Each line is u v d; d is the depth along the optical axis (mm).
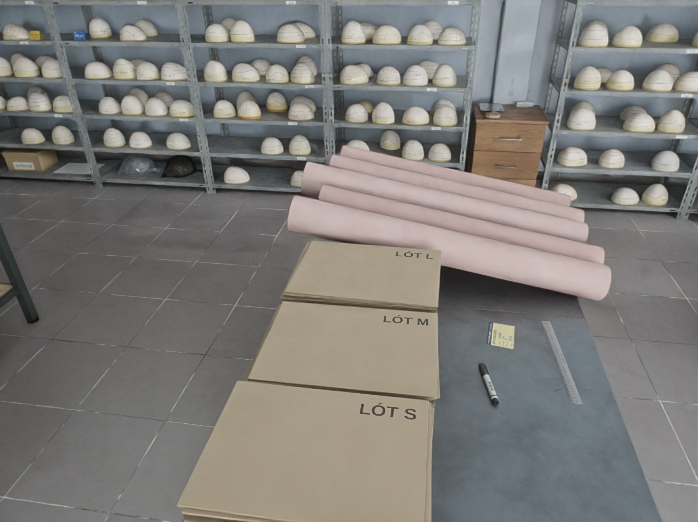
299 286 1359
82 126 4129
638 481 1061
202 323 2751
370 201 1726
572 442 1148
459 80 3745
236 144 4248
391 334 1200
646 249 3383
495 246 1584
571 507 1013
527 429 1181
